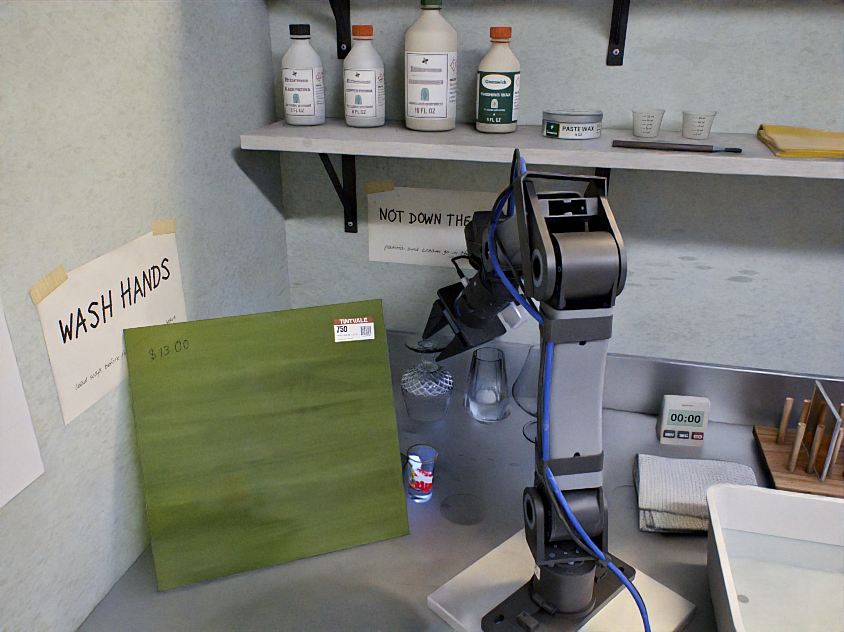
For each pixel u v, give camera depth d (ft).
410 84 3.197
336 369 2.875
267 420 2.790
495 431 3.702
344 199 3.719
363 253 3.938
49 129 2.185
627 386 3.835
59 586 2.436
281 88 3.673
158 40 2.679
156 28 2.660
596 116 3.068
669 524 2.970
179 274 2.967
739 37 3.115
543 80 3.367
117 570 2.753
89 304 2.437
